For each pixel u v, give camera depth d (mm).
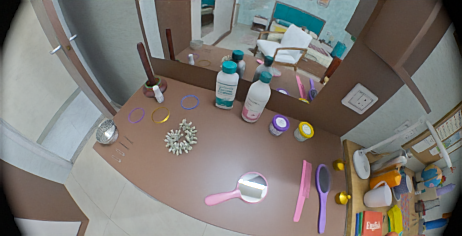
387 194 210
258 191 284
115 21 320
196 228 715
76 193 546
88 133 926
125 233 544
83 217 435
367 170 331
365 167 342
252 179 301
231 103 406
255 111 362
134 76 597
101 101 518
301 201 278
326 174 318
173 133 336
